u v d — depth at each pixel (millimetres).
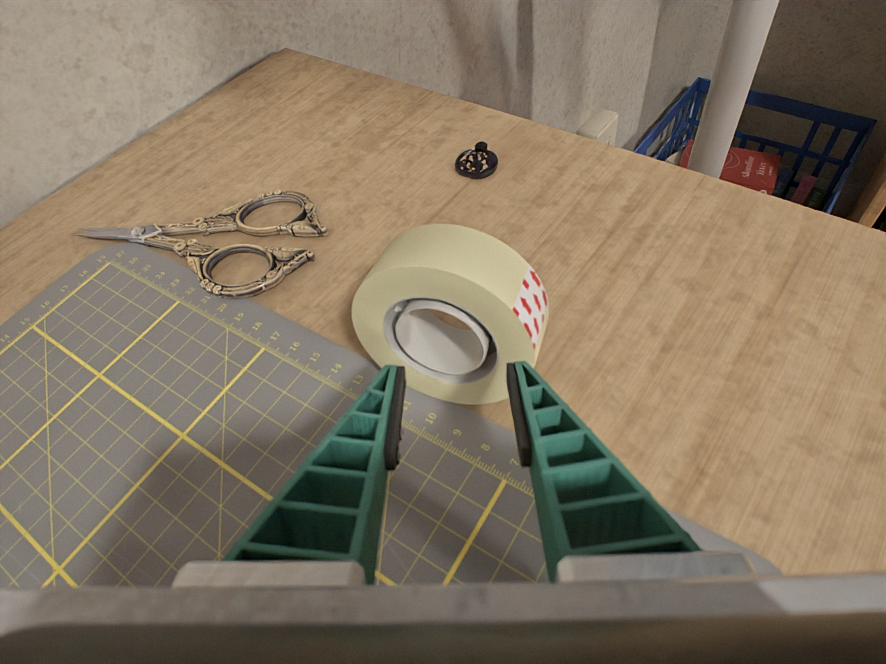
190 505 162
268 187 258
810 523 139
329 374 184
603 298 192
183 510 161
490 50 551
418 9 447
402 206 236
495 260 138
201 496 163
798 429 154
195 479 167
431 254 136
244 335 200
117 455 175
